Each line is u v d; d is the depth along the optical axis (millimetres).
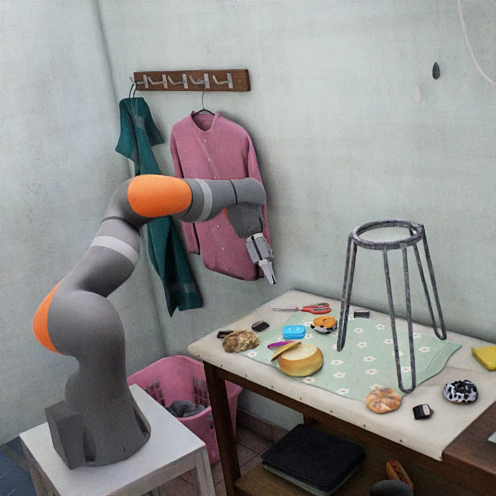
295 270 2591
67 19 2836
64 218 2980
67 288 1838
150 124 2866
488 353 1969
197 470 1890
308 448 2455
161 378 3278
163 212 2002
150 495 2353
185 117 2655
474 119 1869
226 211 2296
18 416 2990
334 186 2310
